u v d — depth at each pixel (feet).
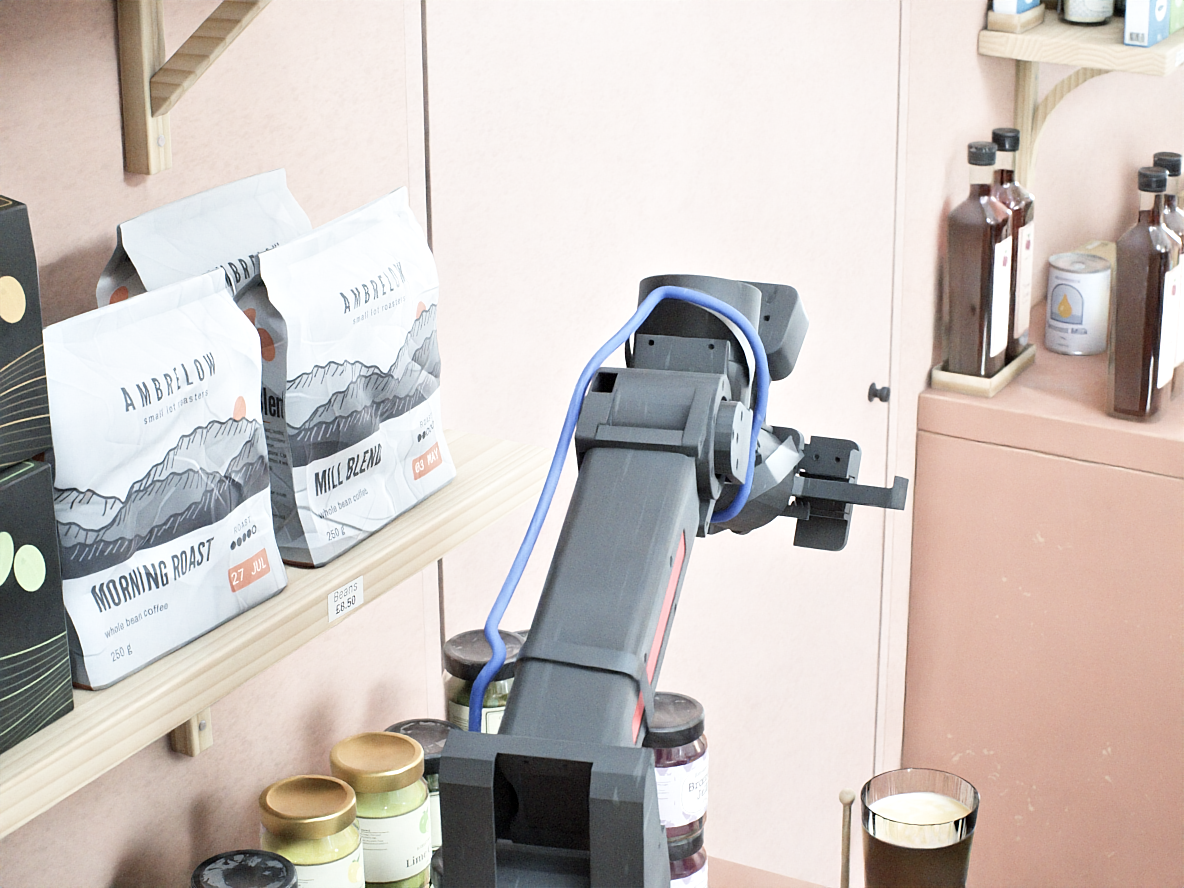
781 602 8.278
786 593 8.302
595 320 6.797
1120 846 9.216
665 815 5.432
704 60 7.103
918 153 8.664
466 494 4.952
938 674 9.374
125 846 5.318
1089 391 9.047
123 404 4.075
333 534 4.637
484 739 3.307
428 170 5.944
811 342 8.123
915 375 9.001
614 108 6.685
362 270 4.638
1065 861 9.356
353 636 5.989
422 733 5.420
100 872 5.253
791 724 8.545
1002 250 8.861
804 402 8.157
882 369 8.715
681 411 3.794
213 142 5.175
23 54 4.609
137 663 4.188
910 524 9.221
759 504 4.243
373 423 4.709
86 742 3.980
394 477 4.824
